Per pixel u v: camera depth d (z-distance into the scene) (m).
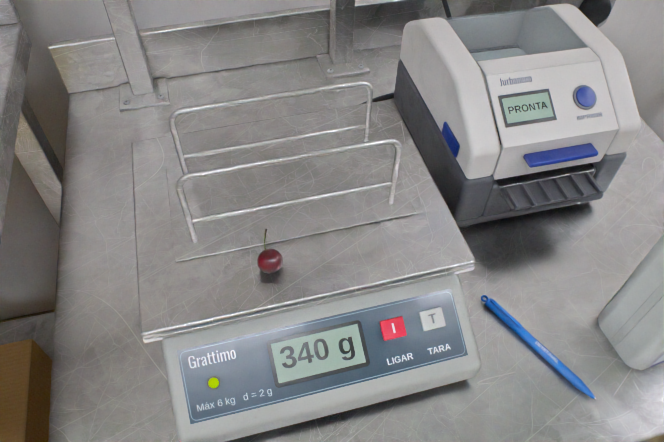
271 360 0.464
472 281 0.588
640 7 1.030
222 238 0.499
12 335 1.103
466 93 0.539
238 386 0.457
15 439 0.857
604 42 0.583
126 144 0.716
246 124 0.602
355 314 0.482
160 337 0.450
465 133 0.539
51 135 0.912
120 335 0.542
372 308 0.485
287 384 0.462
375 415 0.495
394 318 0.484
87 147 0.711
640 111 1.283
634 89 1.215
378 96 0.784
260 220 0.513
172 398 0.450
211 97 0.779
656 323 0.475
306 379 0.465
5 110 0.583
